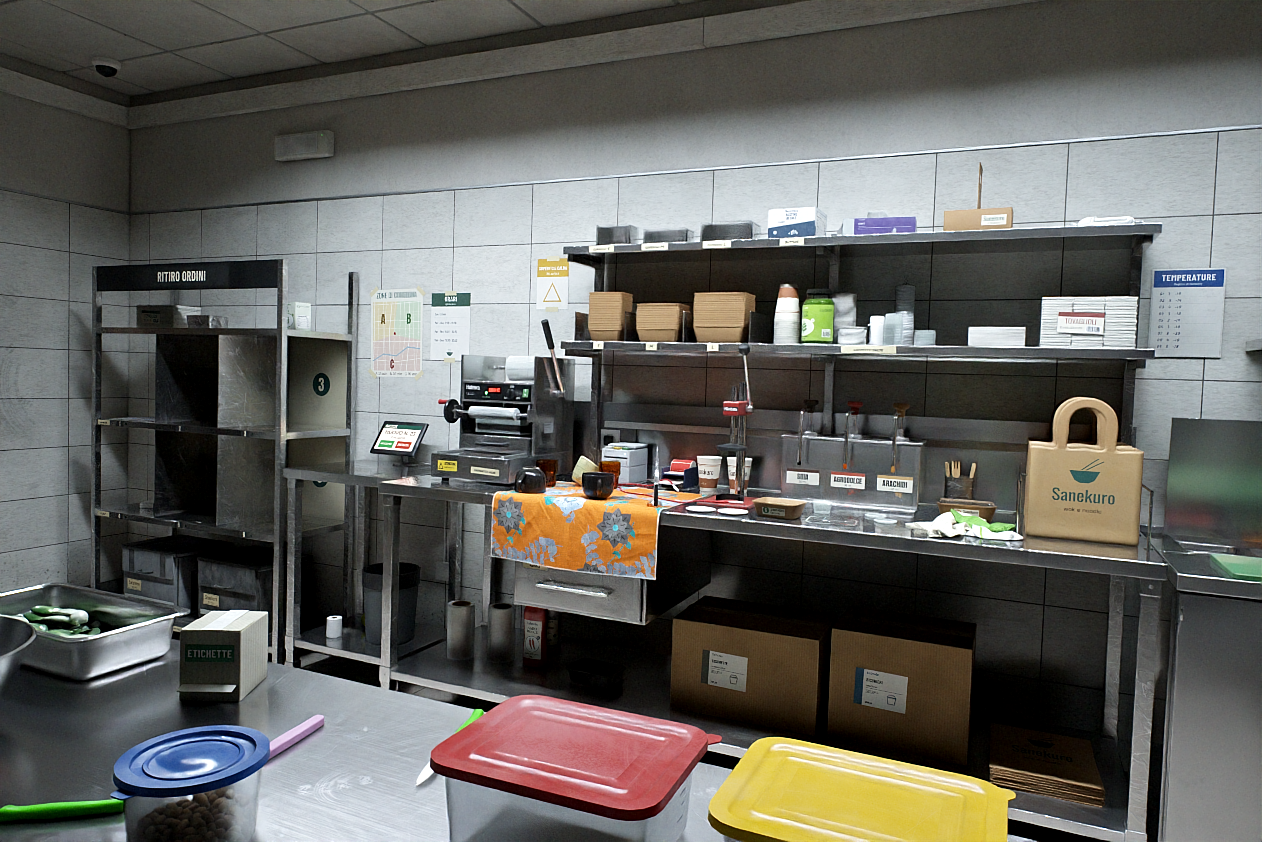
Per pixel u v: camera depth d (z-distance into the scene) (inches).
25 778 33.07
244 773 28.17
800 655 101.28
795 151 119.87
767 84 121.32
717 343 112.51
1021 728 100.31
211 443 164.04
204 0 130.51
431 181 146.55
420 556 149.43
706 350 113.17
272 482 157.80
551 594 106.52
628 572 100.40
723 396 125.12
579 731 30.90
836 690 100.05
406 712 40.64
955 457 110.80
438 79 143.04
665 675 119.92
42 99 160.85
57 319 166.98
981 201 109.74
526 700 33.44
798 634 102.32
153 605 48.53
